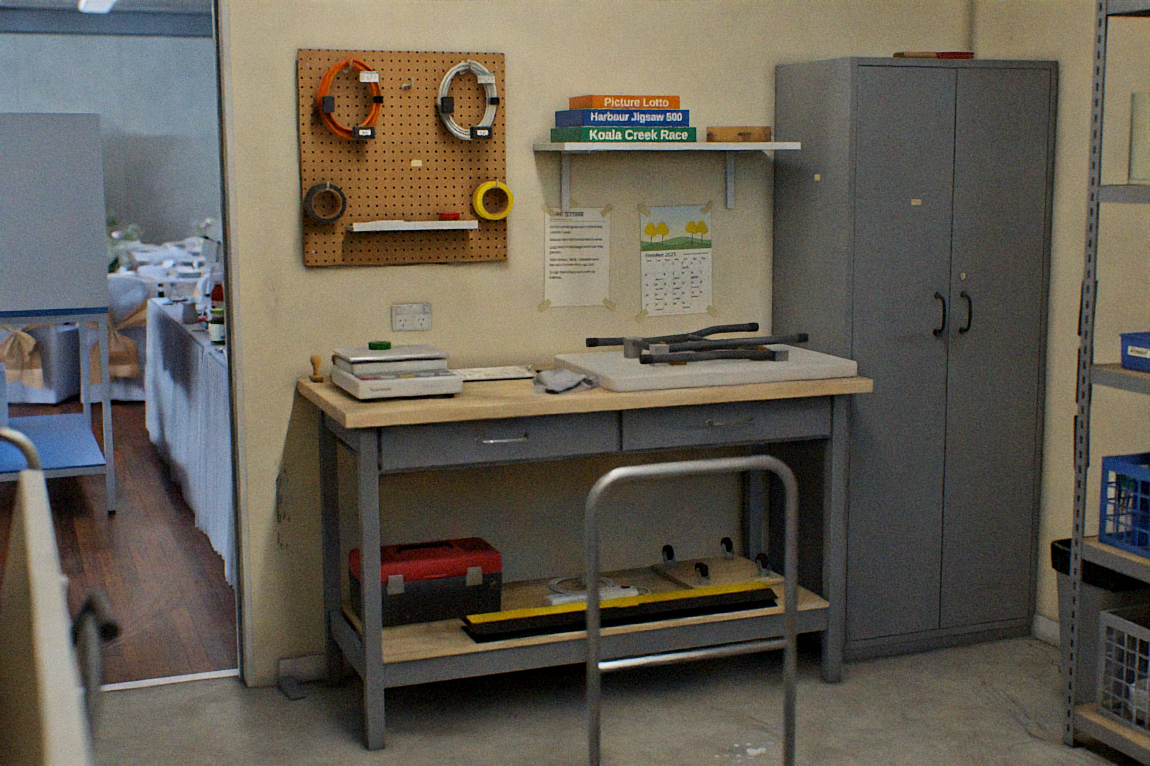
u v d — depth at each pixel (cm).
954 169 446.0
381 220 429.7
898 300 445.1
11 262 618.3
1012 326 461.1
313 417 432.7
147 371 843.6
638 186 459.2
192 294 971.6
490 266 445.7
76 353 959.5
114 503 648.3
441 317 442.4
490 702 423.9
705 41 460.6
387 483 443.4
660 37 455.1
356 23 421.8
